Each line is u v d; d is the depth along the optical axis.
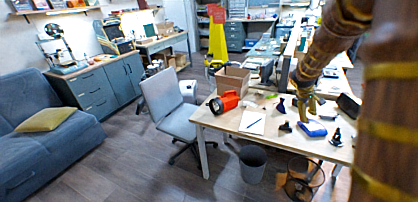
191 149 1.898
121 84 2.564
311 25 3.138
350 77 3.094
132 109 2.687
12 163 1.384
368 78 0.182
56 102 2.106
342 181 1.471
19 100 1.820
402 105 0.154
